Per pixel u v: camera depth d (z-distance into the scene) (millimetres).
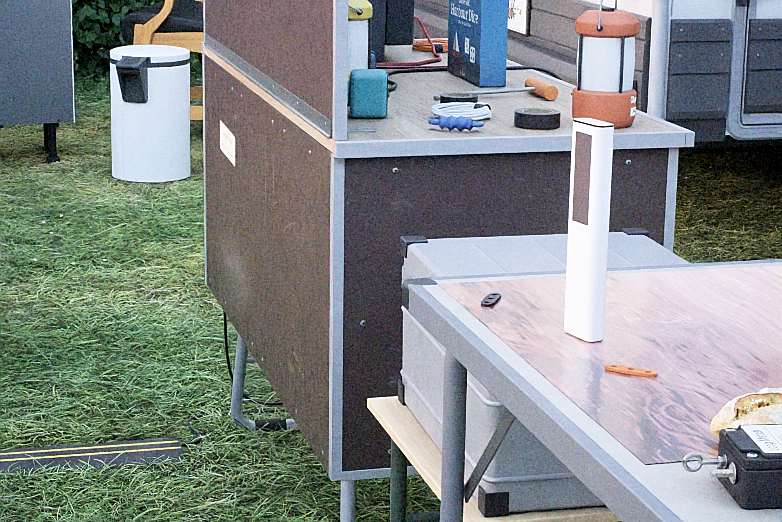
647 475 1099
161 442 3214
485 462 1532
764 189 5667
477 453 1753
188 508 2915
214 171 3117
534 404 1241
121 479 3060
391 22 2917
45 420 3361
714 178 5867
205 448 3191
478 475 1554
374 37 2904
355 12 2426
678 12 4228
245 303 2866
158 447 3188
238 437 3284
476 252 1979
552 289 1549
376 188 2203
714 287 1564
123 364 3716
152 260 4583
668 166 2300
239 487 3004
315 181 2294
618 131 2282
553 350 1363
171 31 6312
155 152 5590
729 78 4301
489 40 2651
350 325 2238
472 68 2697
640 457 1129
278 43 2502
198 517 2873
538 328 1424
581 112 2307
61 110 5896
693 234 5029
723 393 1263
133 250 4706
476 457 1757
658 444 1154
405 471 2095
